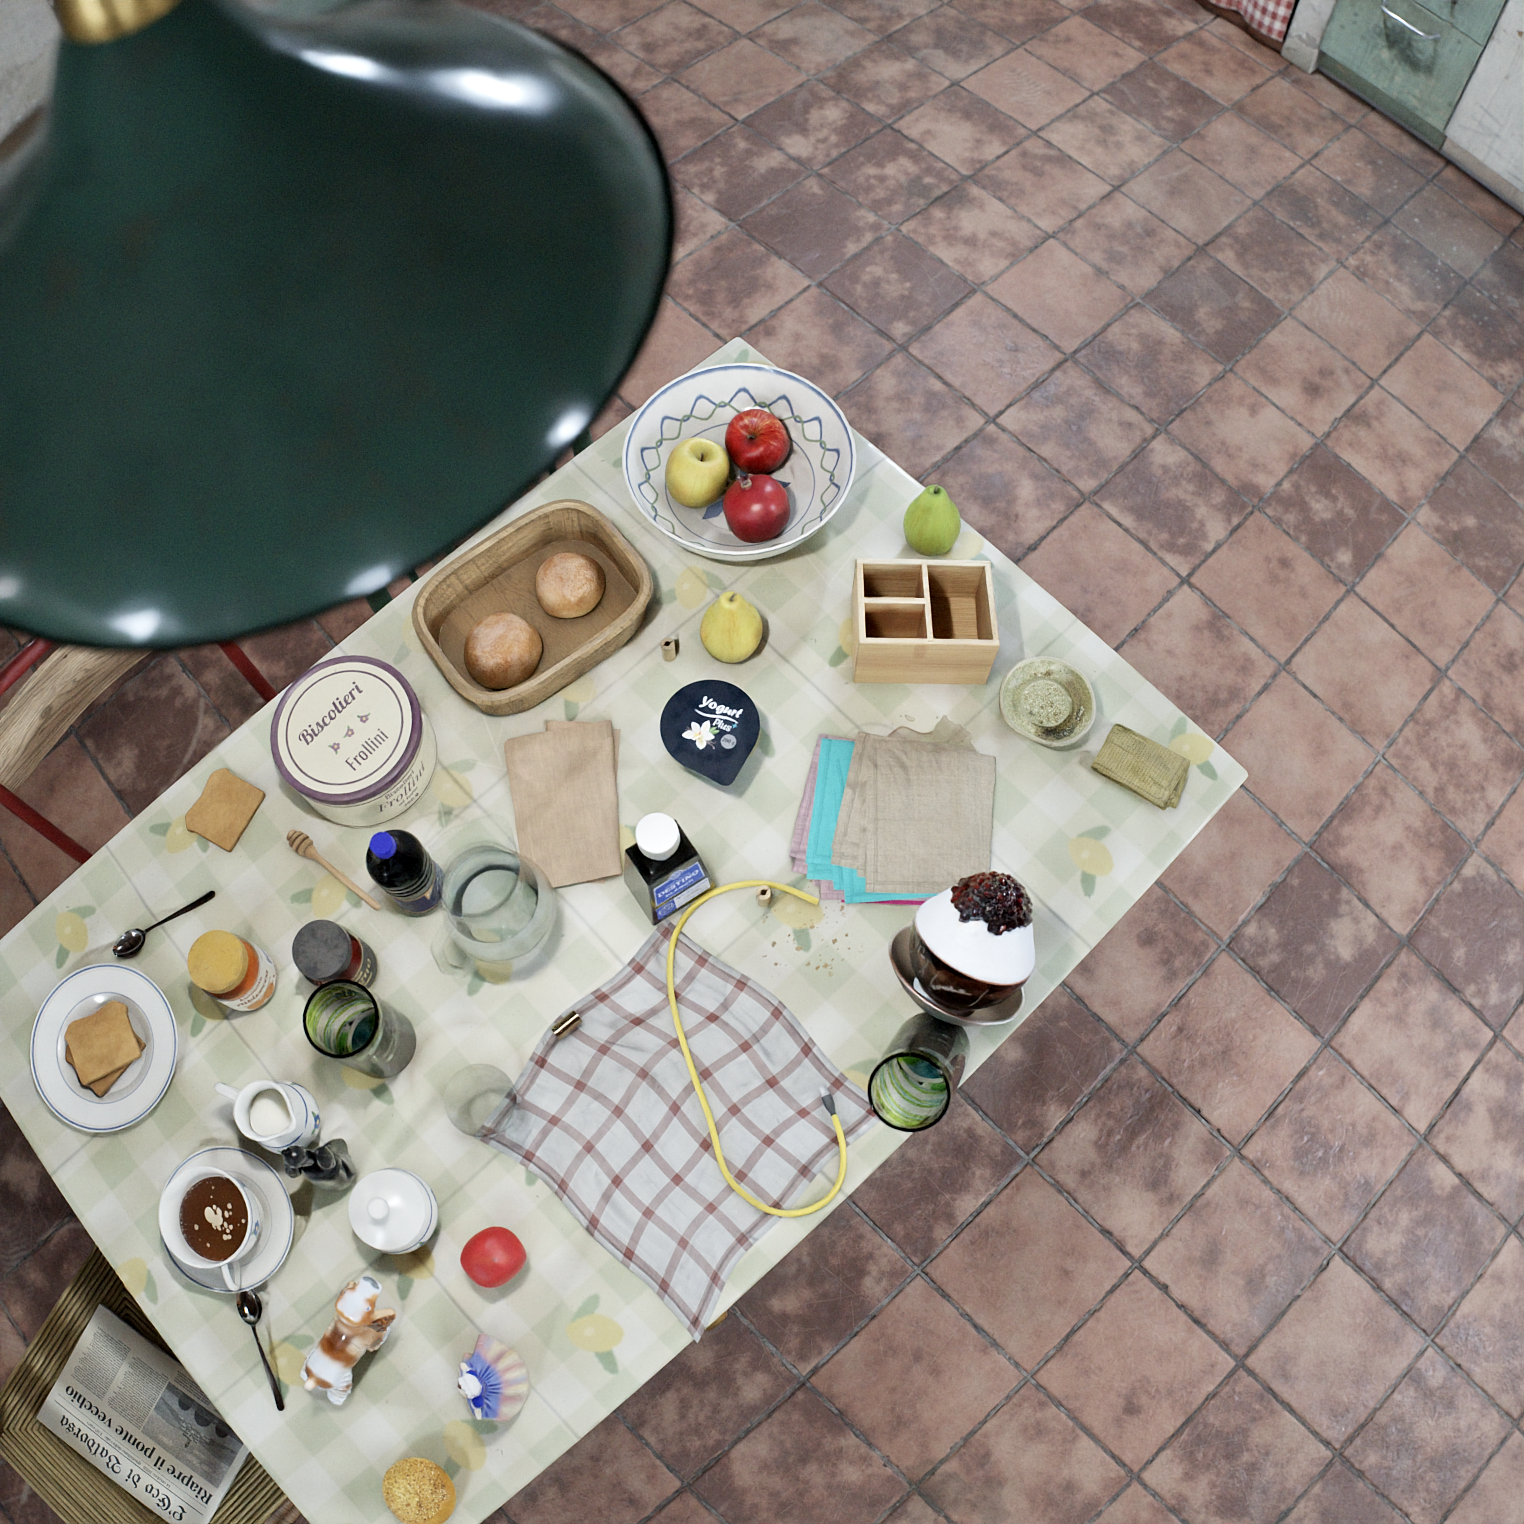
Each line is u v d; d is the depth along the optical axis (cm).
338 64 40.7
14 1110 127.6
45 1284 189.9
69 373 39.0
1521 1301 184.7
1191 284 267.0
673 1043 130.9
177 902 137.1
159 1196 124.4
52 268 38.6
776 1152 126.5
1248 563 239.5
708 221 274.4
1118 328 261.8
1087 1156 198.4
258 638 236.3
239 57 37.3
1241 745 225.1
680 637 148.6
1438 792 220.9
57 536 40.0
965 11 305.1
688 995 132.8
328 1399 116.6
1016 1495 177.6
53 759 227.3
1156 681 230.2
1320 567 239.1
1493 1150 195.3
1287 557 240.0
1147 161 282.5
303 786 132.1
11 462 39.7
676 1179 125.6
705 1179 125.5
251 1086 119.6
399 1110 128.4
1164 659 231.9
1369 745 225.0
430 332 40.9
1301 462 248.9
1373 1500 173.4
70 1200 124.0
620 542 145.0
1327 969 209.0
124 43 34.6
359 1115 128.1
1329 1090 201.0
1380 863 216.0
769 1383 185.7
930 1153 199.3
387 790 133.9
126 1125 125.3
